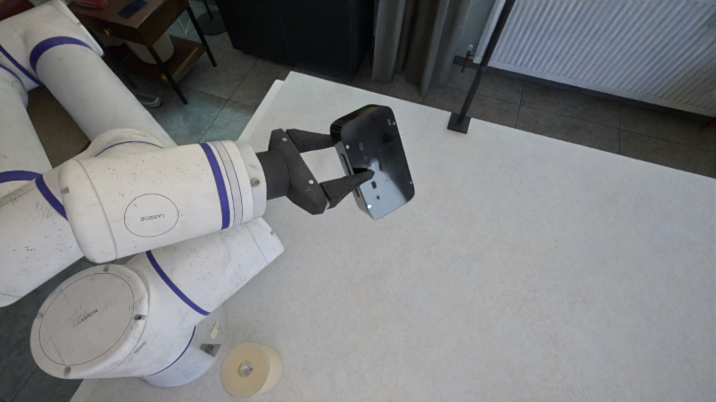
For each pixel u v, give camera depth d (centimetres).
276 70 233.1
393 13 182.5
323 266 80.6
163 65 191.8
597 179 91.6
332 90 106.8
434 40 184.0
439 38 183.5
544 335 73.5
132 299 49.4
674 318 75.2
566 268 80.3
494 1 193.0
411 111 102.8
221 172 34.0
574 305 76.4
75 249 38.8
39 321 48.1
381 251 82.3
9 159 43.3
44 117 212.9
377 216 51.3
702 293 77.7
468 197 89.1
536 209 87.5
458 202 88.5
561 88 223.5
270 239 58.3
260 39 216.2
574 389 68.9
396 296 77.3
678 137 205.9
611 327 74.3
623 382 69.5
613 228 85.0
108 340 46.9
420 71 216.2
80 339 47.0
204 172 33.2
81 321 48.0
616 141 204.7
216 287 55.0
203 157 33.9
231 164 34.8
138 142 37.4
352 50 200.5
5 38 66.2
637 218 86.3
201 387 69.1
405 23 195.6
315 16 187.2
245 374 61.2
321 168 93.4
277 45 215.5
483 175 92.3
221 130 209.1
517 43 198.1
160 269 52.0
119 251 30.9
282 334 73.7
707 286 78.5
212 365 70.9
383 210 51.4
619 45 180.4
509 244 83.1
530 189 90.2
